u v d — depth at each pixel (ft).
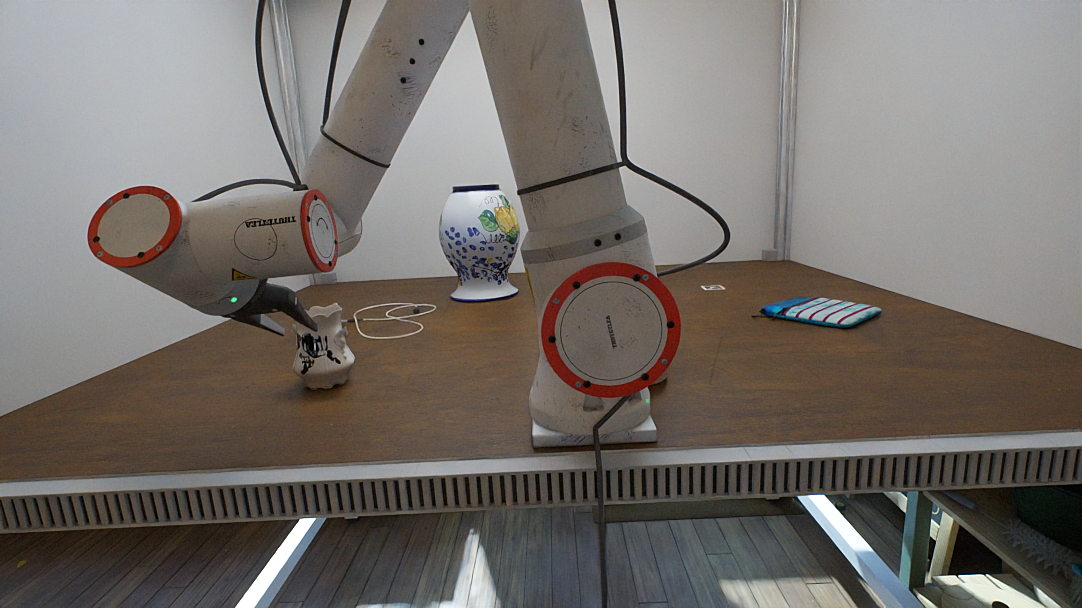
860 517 6.198
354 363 3.145
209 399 2.696
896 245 4.128
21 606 5.539
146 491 1.893
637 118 5.788
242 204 1.606
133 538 6.562
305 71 5.705
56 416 2.586
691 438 2.018
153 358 3.480
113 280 3.342
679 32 5.609
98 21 3.335
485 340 3.471
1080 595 3.160
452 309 4.429
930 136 3.708
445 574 5.642
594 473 1.886
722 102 5.751
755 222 6.013
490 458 1.972
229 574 5.831
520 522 6.445
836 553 5.639
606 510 6.528
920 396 2.276
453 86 5.729
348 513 1.910
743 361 2.818
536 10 1.344
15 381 2.708
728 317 3.706
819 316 3.396
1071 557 3.279
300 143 5.731
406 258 6.114
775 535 5.968
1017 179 3.045
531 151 1.439
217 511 1.912
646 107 5.765
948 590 4.433
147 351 3.590
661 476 1.876
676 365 2.813
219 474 1.966
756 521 6.225
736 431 2.054
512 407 2.392
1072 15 2.690
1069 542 3.608
